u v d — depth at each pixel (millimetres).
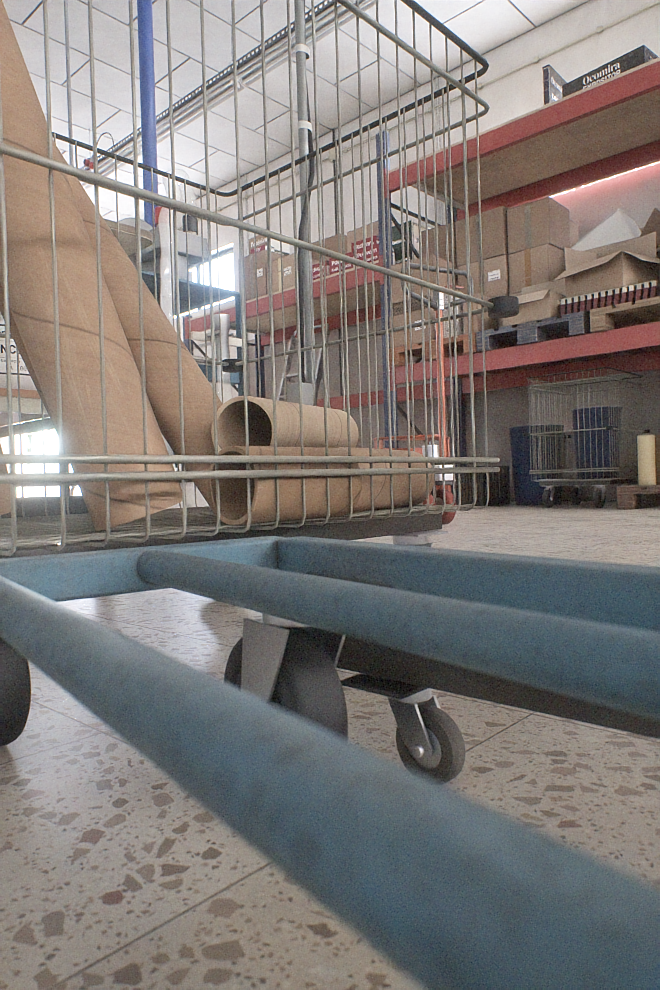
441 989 91
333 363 7657
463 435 6414
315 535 909
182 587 481
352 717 695
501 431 6268
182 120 6254
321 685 493
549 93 4681
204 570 452
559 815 483
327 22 5015
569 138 5106
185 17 5662
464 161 1031
